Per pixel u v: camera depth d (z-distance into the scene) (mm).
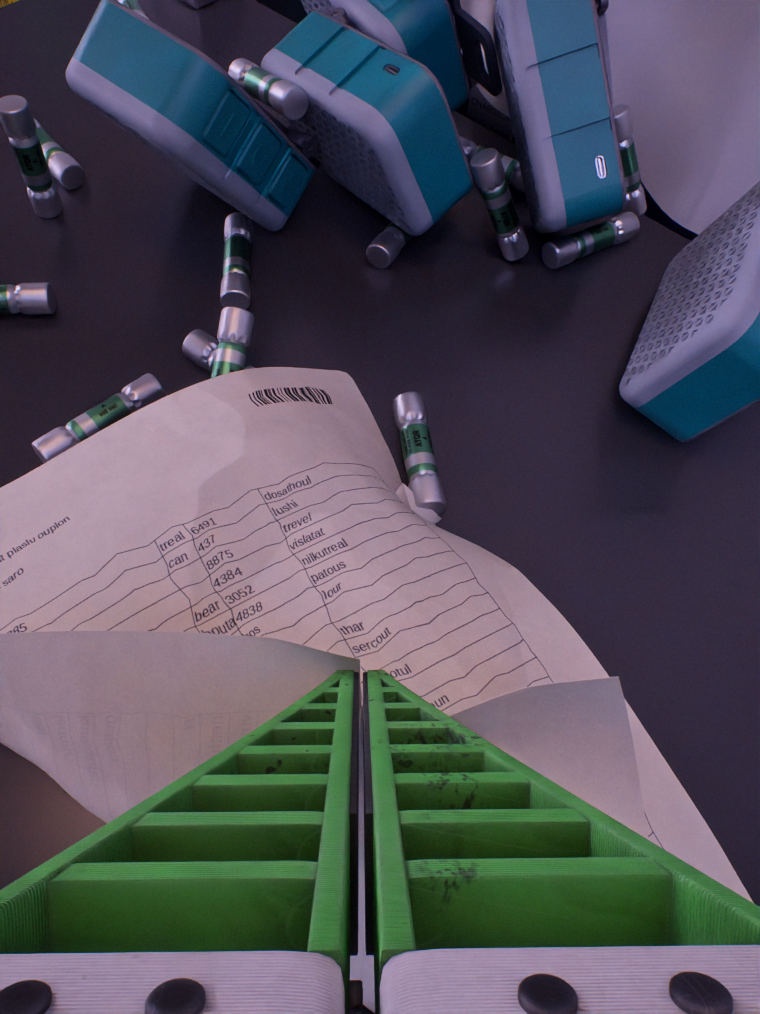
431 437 303
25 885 72
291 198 345
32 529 249
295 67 320
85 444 268
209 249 350
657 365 282
